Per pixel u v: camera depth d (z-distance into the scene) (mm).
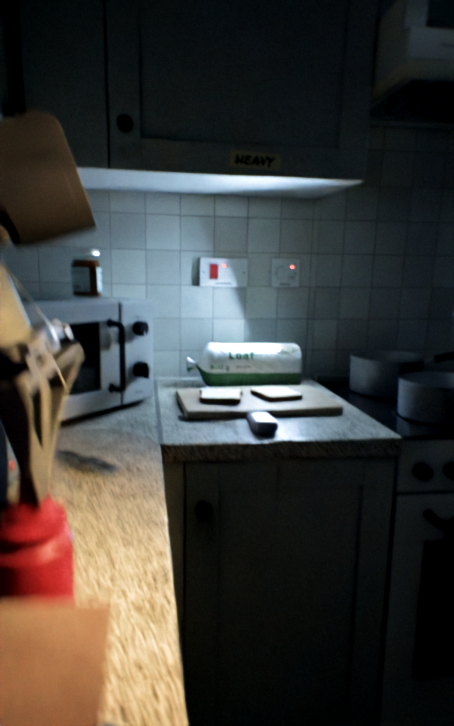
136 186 1392
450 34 1066
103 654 238
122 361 1142
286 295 1592
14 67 1362
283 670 1160
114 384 1189
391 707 1215
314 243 1574
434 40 1063
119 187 1416
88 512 710
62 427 1086
